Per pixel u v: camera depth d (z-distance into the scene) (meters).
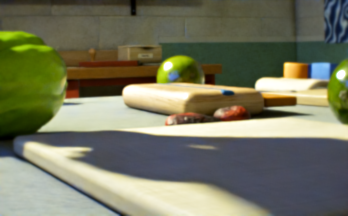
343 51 3.362
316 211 0.199
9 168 0.365
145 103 0.709
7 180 0.328
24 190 0.303
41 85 0.489
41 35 2.999
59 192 0.298
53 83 0.499
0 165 0.375
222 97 0.619
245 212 0.201
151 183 0.251
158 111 0.681
